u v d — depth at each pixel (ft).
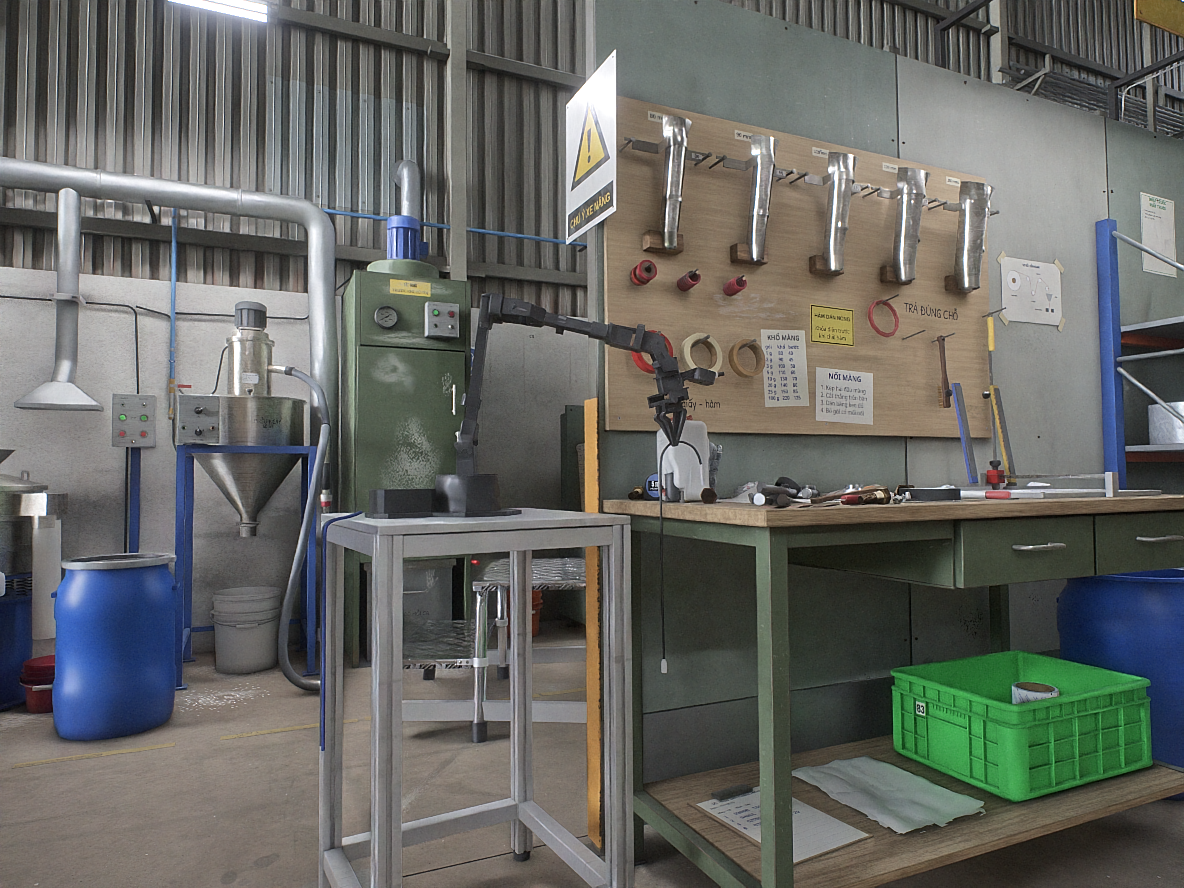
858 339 7.128
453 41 15.040
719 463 6.495
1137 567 5.559
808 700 6.783
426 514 4.683
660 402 5.111
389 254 13.223
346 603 12.684
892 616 7.238
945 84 7.846
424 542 4.057
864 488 5.200
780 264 6.783
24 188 11.687
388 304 12.223
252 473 11.529
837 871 4.583
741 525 4.499
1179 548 5.784
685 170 6.407
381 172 14.831
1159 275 9.265
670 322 6.283
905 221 7.090
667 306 6.277
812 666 6.817
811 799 5.602
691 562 6.338
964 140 7.929
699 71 6.579
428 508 4.738
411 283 12.389
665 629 6.209
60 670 8.674
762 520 4.130
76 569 8.702
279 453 11.424
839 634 6.961
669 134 5.979
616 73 6.237
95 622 8.610
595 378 6.077
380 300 12.173
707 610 6.383
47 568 9.864
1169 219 9.397
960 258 7.519
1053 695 6.506
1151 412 8.518
